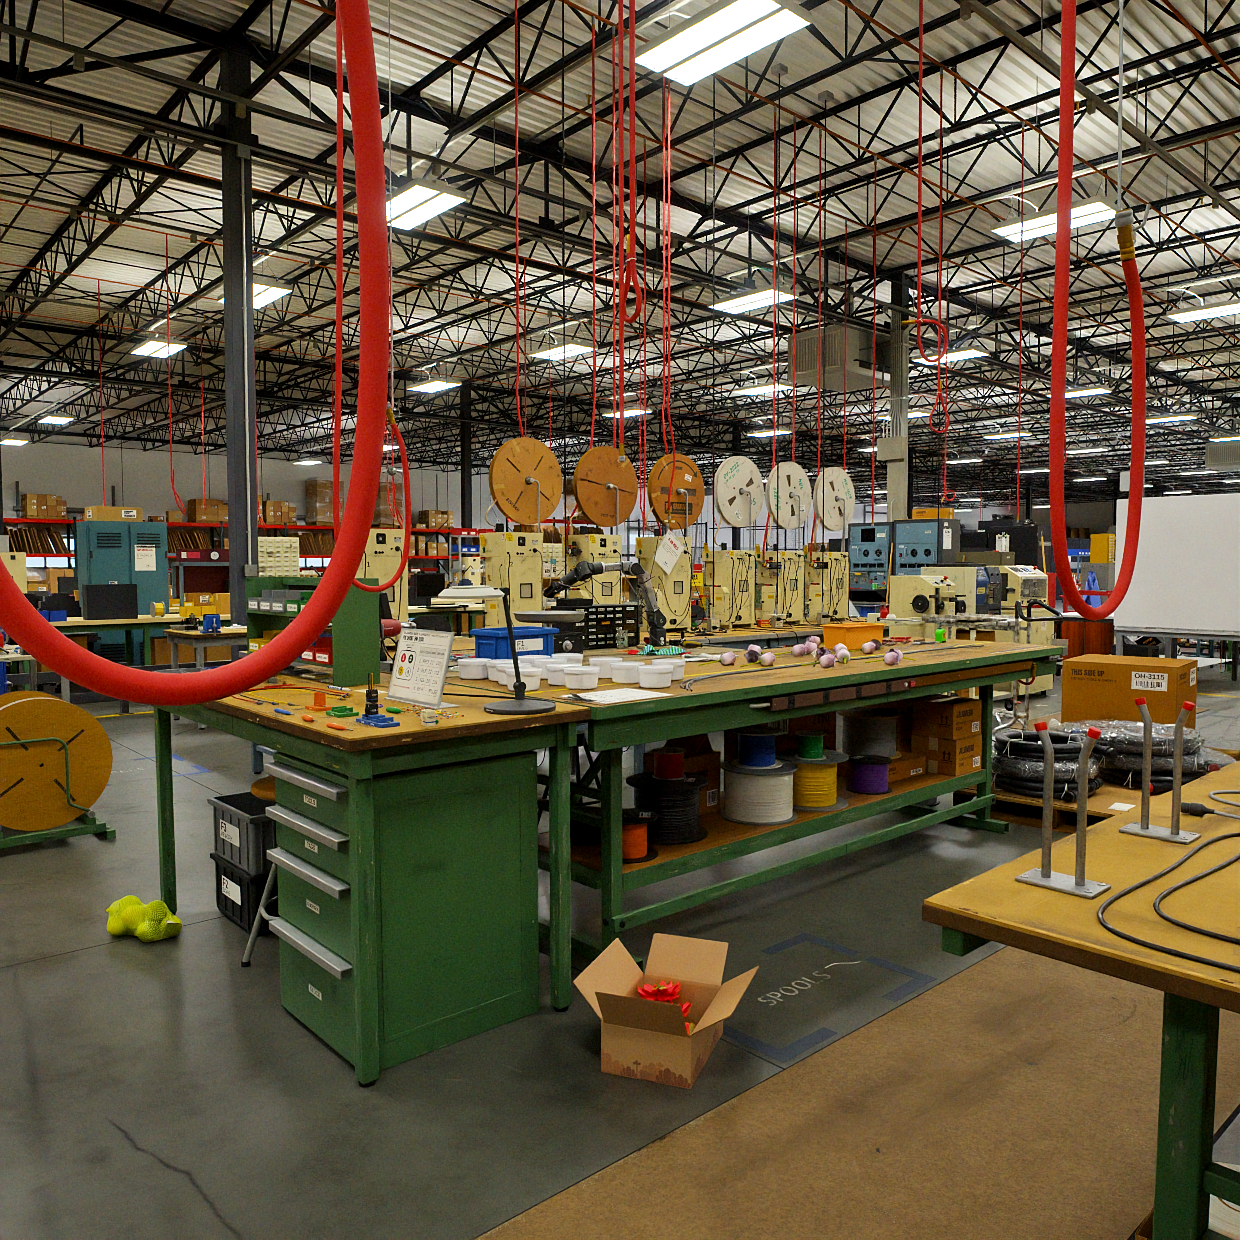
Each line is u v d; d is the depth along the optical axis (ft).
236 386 28.243
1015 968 9.985
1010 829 15.345
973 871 13.241
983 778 15.196
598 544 23.086
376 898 7.920
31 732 14.226
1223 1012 8.934
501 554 21.438
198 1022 8.850
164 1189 6.438
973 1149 6.863
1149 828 4.850
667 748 11.840
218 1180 6.543
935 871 13.252
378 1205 6.297
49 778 14.409
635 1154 6.834
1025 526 48.652
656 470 24.650
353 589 10.578
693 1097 7.607
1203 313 45.145
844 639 14.945
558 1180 6.566
